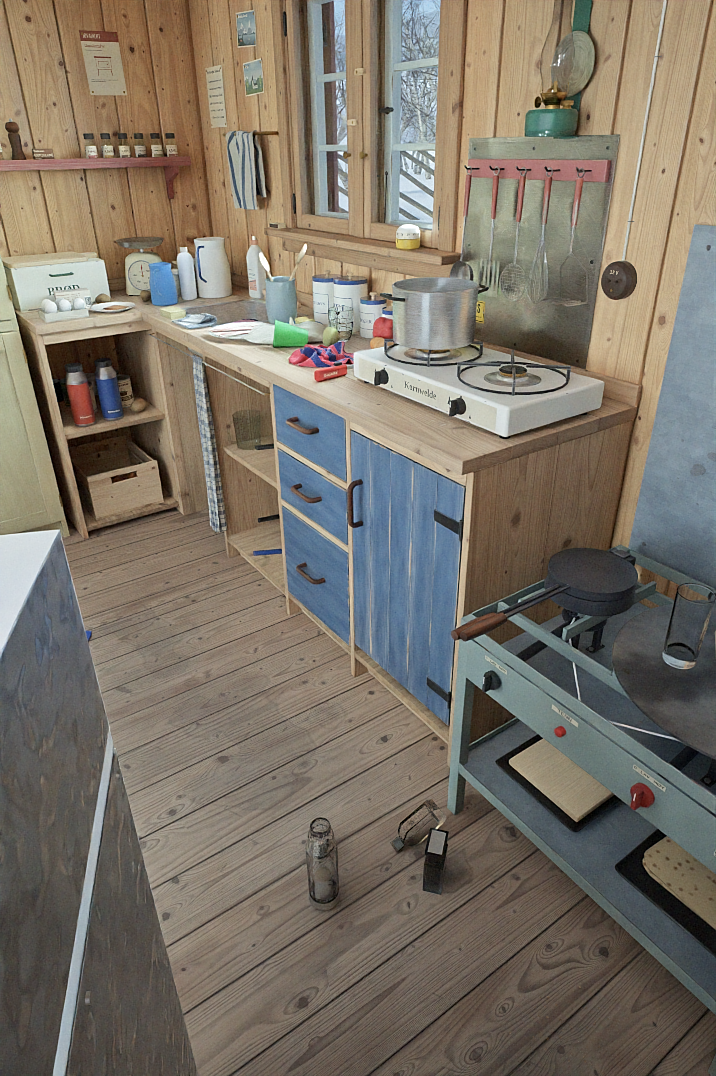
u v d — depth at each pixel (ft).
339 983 4.481
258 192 9.090
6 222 9.109
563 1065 4.066
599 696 4.628
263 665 7.237
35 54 8.591
